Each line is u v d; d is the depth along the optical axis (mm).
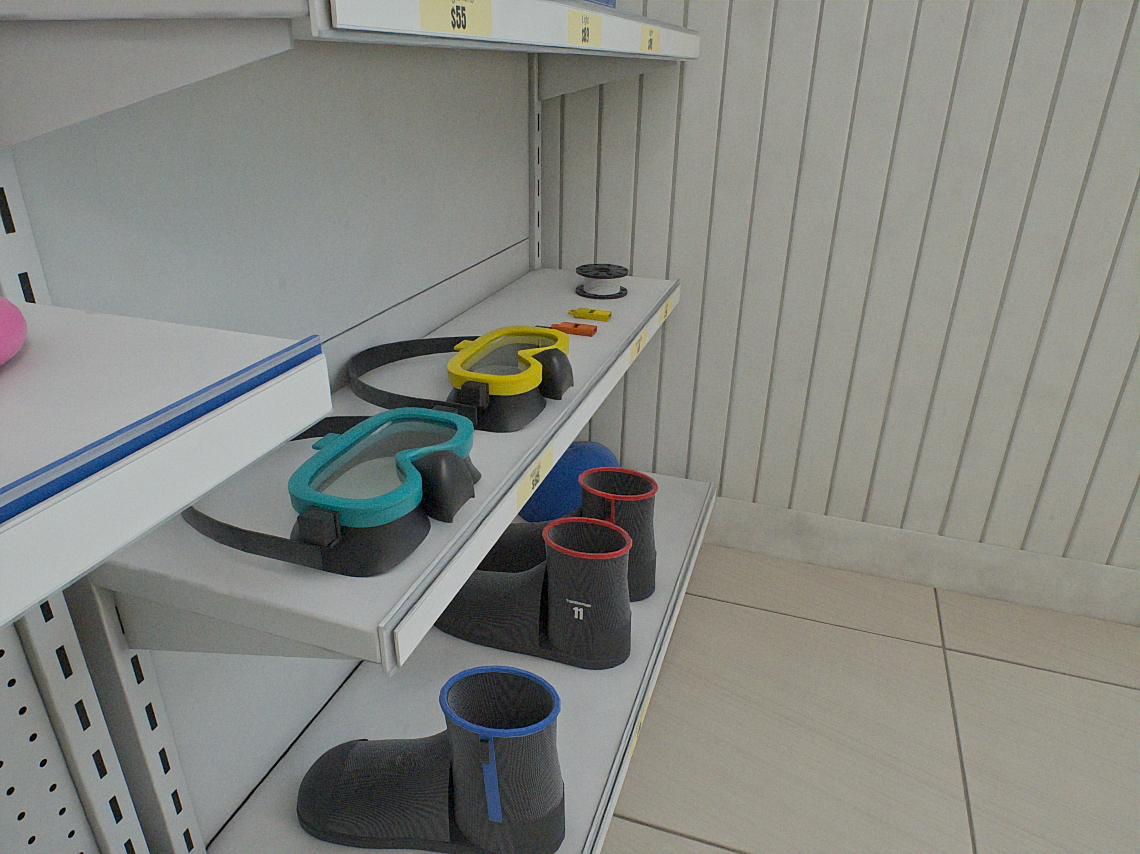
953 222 1107
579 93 1202
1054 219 1065
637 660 962
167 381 316
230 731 730
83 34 379
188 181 583
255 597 495
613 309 1095
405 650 487
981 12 998
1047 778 978
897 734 1040
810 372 1264
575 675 937
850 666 1158
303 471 539
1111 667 1164
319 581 511
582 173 1252
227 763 733
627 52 759
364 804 712
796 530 1383
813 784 964
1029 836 902
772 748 1015
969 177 1078
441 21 411
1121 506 1190
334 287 781
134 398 300
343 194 771
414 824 712
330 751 766
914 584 1346
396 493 513
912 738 1034
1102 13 959
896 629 1237
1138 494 1175
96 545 253
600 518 1024
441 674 934
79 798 573
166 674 640
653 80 1161
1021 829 910
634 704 897
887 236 1143
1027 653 1190
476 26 449
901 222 1129
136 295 554
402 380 837
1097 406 1143
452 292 1035
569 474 1208
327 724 860
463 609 980
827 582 1348
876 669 1153
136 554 535
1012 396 1177
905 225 1129
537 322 1034
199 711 685
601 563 883
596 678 933
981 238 1104
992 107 1036
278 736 807
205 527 535
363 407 770
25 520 228
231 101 612
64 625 527
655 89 1165
